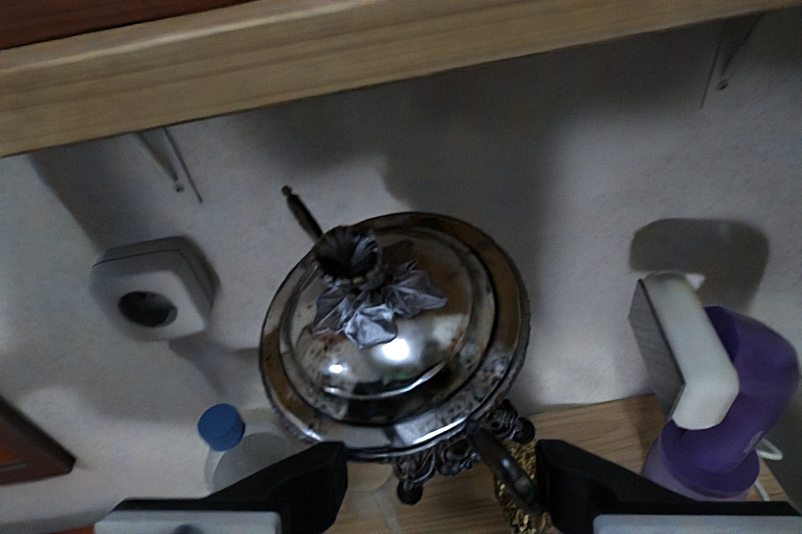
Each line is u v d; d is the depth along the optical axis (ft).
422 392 0.591
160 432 1.819
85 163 1.089
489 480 1.848
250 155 1.120
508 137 1.162
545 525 1.634
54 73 0.350
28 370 1.517
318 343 0.638
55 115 0.370
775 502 0.351
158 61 0.353
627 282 1.549
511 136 1.161
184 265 1.212
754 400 1.207
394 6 0.346
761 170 1.310
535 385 1.884
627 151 1.224
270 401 0.671
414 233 0.724
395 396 0.593
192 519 0.368
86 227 1.199
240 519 0.365
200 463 1.998
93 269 1.199
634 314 1.295
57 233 1.201
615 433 1.908
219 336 1.509
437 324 0.608
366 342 0.602
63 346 1.464
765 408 1.216
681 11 0.370
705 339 1.072
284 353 0.681
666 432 1.568
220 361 1.588
